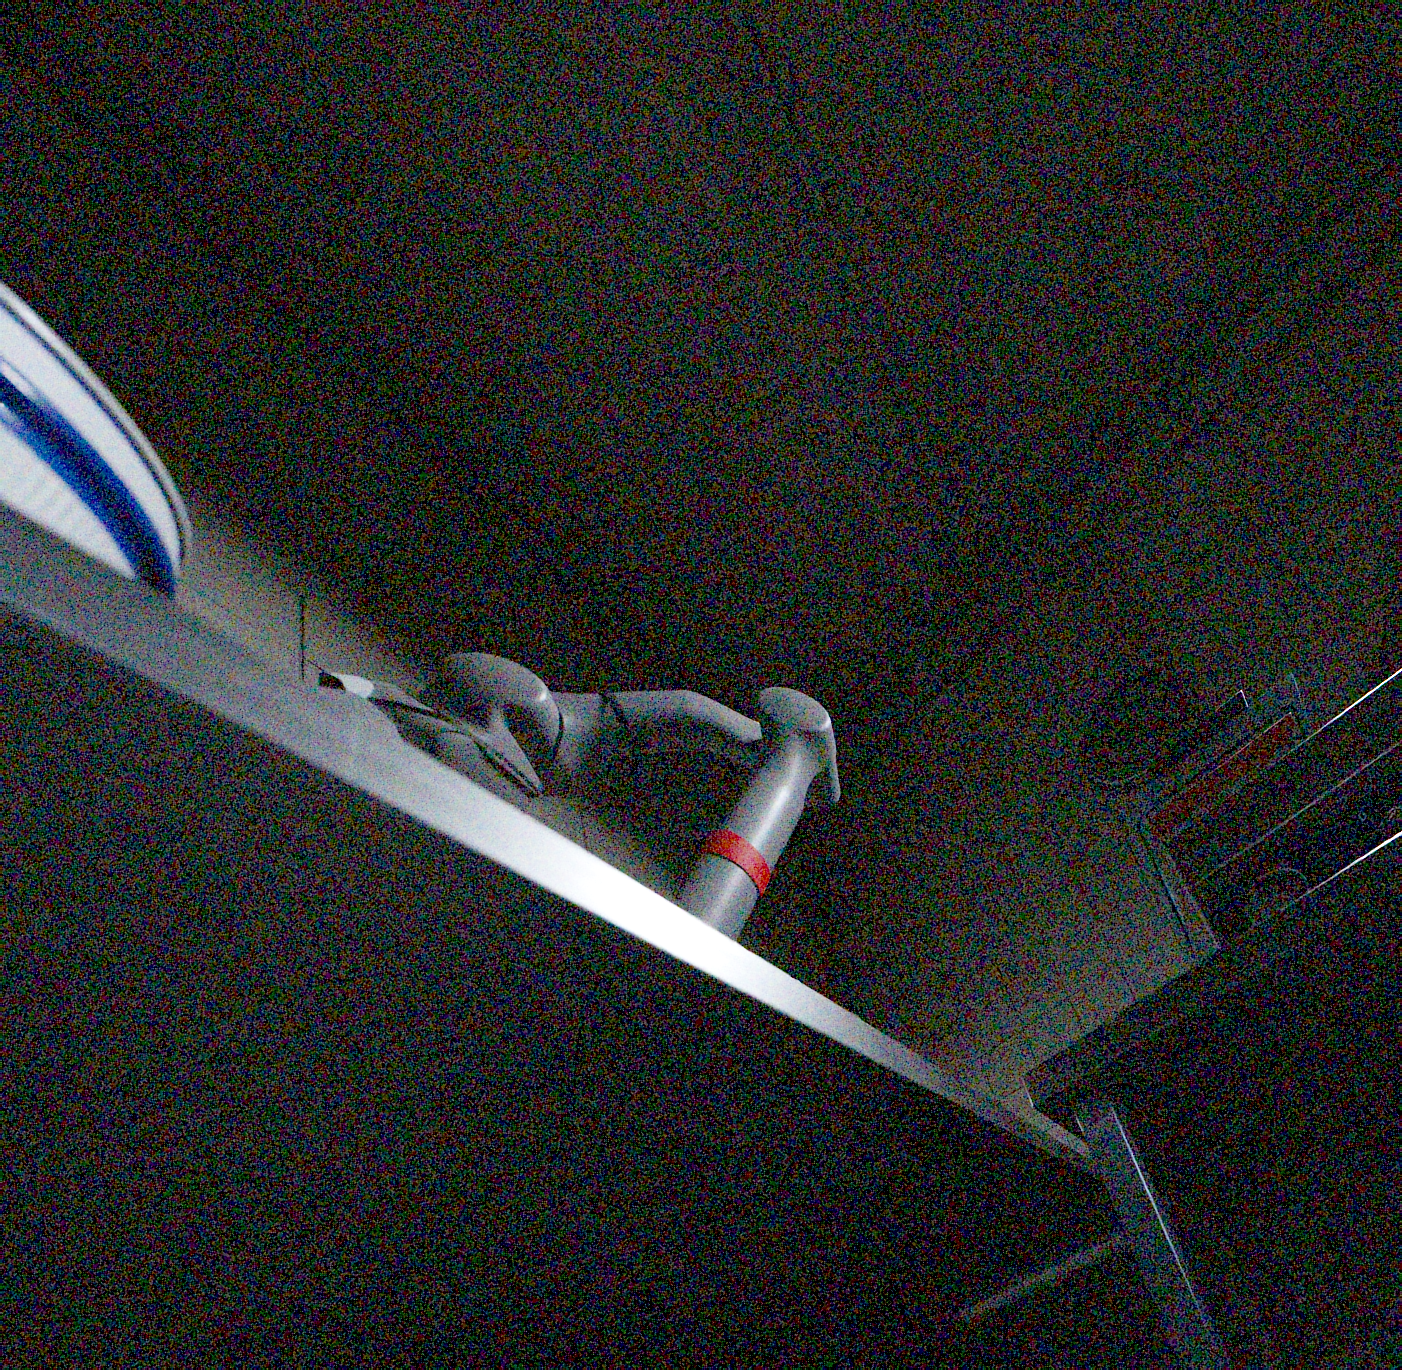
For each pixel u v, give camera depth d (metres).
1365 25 1.028
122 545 0.161
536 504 1.168
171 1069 0.201
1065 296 1.172
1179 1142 0.723
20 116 0.691
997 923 1.394
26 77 0.717
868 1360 1.056
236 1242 0.288
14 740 0.126
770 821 0.458
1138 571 1.320
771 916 1.425
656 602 1.351
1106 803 1.297
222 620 0.650
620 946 0.220
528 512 1.173
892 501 1.341
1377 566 1.086
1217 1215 1.099
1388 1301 0.963
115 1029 0.184
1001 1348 1.275
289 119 0.806
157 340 0.720
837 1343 1.006
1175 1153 0.762
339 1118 0.244
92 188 0.730
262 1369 0.410
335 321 0.939
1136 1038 0.445
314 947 0.183
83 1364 0.331
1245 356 1.219
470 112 0.842
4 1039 0.175
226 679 0.138
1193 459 1.285
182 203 0.818
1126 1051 0.450
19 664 0.118
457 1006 0.218
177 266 0.785
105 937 0.162
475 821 0.180
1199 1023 0.451
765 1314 0.747
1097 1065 0.458
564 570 1.242
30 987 0.166
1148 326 1.245
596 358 1.049
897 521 1.374
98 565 0.126
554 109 0.859
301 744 0.146
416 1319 0.425
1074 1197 0.777
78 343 0.644
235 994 0.187
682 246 0.986
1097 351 1.251
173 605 0.135
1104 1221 0.985
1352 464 1.128
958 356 1.191
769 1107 0.347
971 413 1.265
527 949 0.208
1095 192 1.080
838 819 1.687
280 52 0.771
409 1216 0.317
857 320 1.111
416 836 0.167
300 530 0.779
